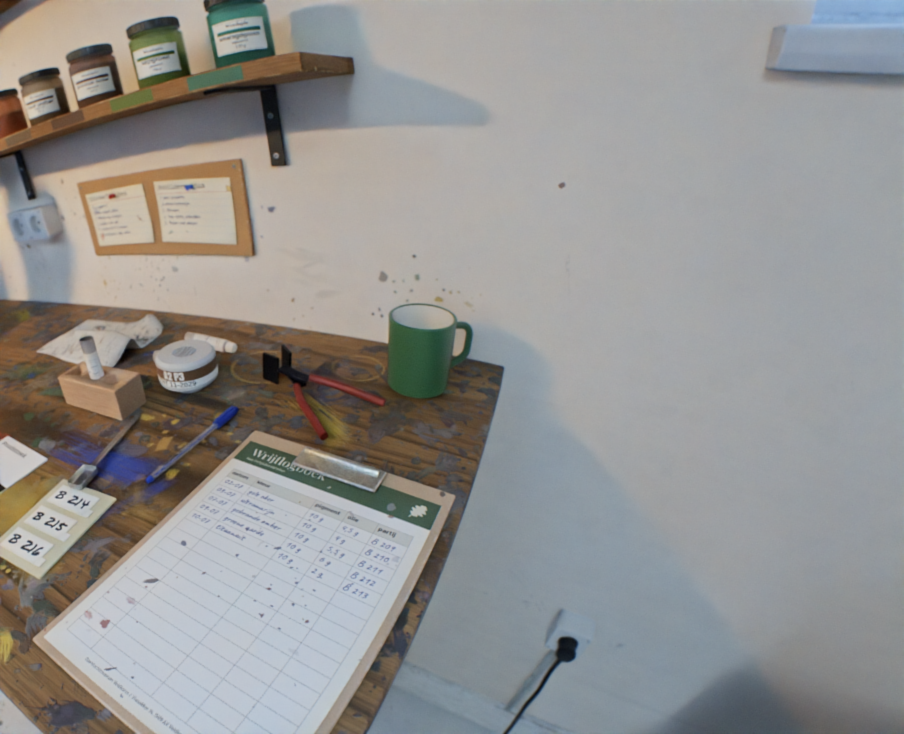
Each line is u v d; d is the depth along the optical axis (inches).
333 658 11.80
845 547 9.61
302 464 18.04
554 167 14.04
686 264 11.81
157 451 21.62
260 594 14.13
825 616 10.86
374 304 24.14
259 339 28.20
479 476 24.82
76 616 15.14
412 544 13.93
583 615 23.14
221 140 24.34
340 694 10.99
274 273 27.52
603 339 16.09
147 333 32.13
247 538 16.06
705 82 8.11
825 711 11.40
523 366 19.78
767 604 13.31
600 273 14.85
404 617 12.28
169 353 24.53
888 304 6.29
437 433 17.91
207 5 15.91
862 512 8.75
